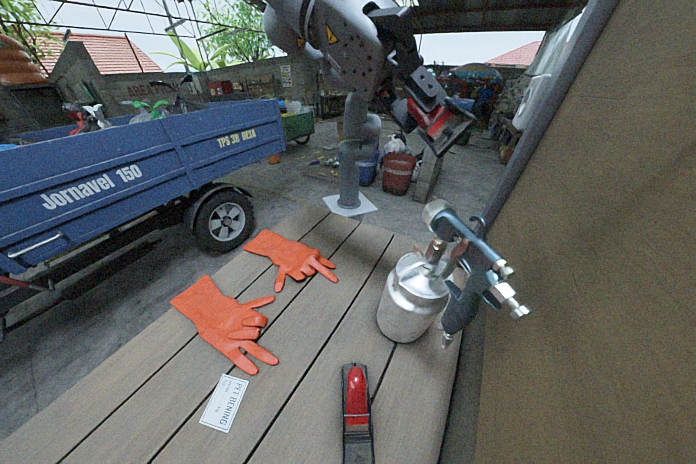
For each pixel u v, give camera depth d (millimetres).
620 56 134
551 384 106
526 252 199
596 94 153
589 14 167
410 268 238
